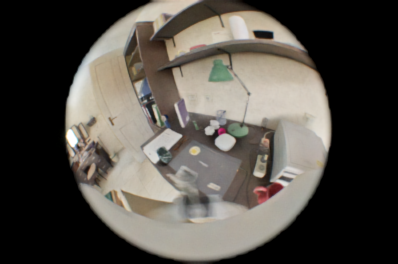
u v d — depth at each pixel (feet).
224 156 1.347
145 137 4.746
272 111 1.444
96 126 3.542
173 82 2.662
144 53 1.488
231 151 1.481
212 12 0.549
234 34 0.653
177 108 2.081
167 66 1.745
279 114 1.343
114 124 2.908
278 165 0.737
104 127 4.256
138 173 3.914
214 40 0.997
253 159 1.217
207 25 0.978
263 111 1.610
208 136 1.941
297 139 0.662
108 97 2.351
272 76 1.041
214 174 1.132
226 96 2.045
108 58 1.478
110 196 1.579
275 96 1.224
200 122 2.474
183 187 0.254
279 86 1.044
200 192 1.007
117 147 5.534
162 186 3.246
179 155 1.554
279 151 0.867
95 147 2.937
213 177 1.097
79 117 1.800
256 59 1.047
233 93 1.875
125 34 1.748
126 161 4.789
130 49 1.841
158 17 0.701
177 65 2.072
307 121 0.737
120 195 0.517
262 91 1.381
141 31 0.961
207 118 2.577
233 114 2.229
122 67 2.460
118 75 2.449
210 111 2.692
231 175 1.053
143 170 4.086
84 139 2.356
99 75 1.485
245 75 1.425
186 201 0.183
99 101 1.941
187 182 0.316
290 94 0.932
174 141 2.016
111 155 4.279
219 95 2.155
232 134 1.754
